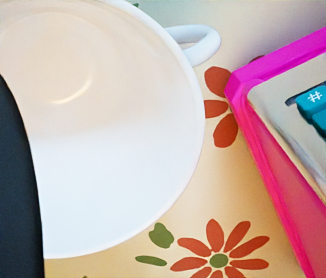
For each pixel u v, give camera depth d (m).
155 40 0.151
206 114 0.234
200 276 0.281
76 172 0.200
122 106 0.205
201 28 0.173
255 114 0.203
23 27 0.191
